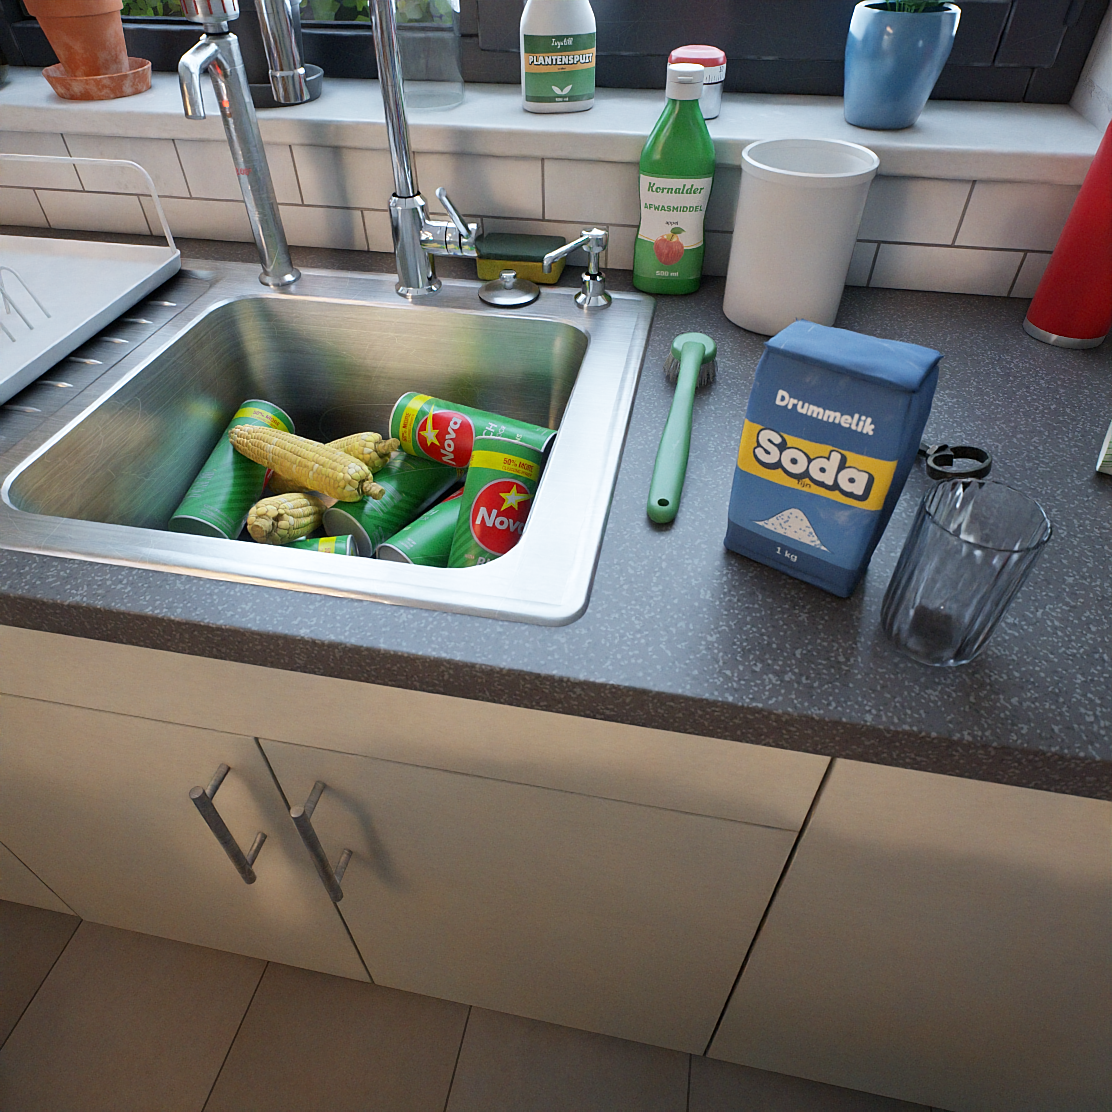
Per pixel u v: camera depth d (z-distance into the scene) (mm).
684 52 799
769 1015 848
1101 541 550
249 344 890
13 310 830
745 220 736
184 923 1037
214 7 700
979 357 749
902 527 563
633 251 893
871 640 483
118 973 1190
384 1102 1065
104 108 892
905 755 449
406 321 848
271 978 1184
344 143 861
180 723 658
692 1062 1098
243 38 846
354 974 1043
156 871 920
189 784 737
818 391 434
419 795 662
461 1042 1118
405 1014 1146
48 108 901
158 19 1018
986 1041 781
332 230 947
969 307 830
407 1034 1126
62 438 661
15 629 606
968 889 591
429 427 790
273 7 522
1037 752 425
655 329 797
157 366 765
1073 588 516
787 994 799
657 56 913
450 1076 1087
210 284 895
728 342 775
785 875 635
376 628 494
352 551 767
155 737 685
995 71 860
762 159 760
